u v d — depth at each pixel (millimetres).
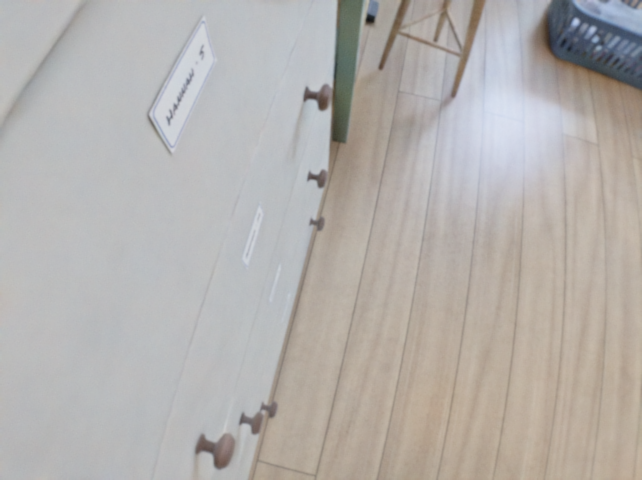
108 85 116
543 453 852
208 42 177
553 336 953
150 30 129
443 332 961
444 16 1162
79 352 131
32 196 95
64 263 115
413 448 866
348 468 852
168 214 184
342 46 788
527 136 1166
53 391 118
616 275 1009
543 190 1100
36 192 96
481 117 1187
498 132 1169
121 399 170
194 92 177
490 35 1323
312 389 915
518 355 938
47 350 113
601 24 1073
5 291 91
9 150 83
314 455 862
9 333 94
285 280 663
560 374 919
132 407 183
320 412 896
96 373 145
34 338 106
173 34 145
